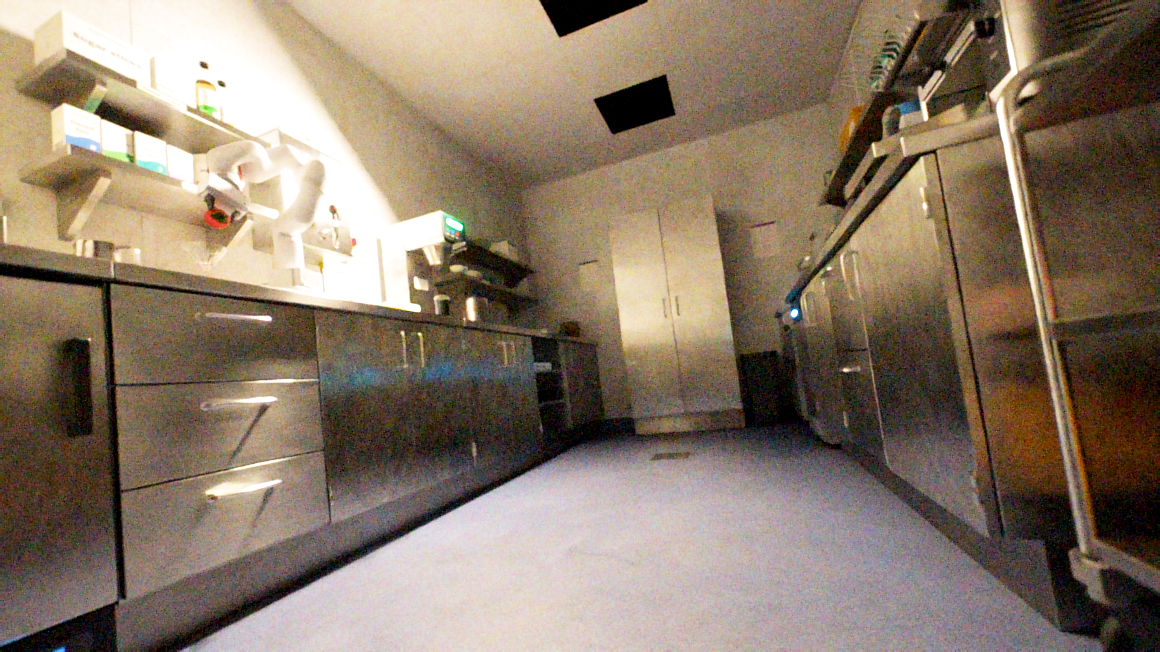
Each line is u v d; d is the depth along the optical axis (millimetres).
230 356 1187
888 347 1132
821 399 2200
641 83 3170
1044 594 760
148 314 1032
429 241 2437
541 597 1066
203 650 1003
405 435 1755
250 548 1170
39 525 832
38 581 822
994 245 772
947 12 912
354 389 1553
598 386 4227
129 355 990
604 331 4311
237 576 1198
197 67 1796
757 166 3860
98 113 1436
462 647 893
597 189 4367
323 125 2352
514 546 1436
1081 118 643
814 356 2225
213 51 1864
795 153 3757
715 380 3514
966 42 933
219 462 1129
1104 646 626
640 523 1515
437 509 1980
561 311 4473
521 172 4258
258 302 1278
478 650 876
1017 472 755
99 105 1403
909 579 951
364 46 2556
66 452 877
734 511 1524
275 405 1284
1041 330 662
